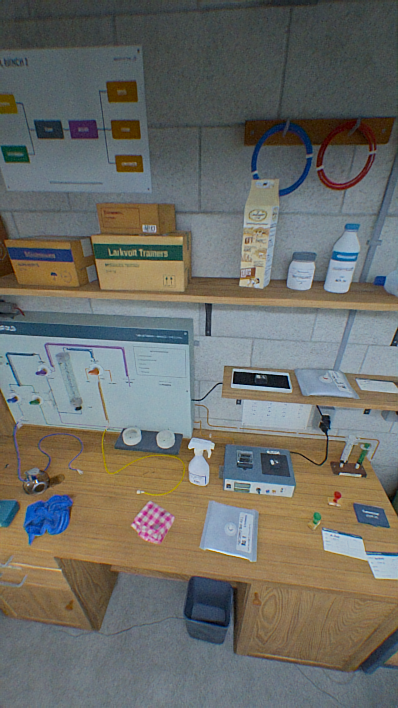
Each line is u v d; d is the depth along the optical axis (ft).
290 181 2.492
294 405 3.746
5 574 3.517
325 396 2.989
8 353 3.351
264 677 4.067
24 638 4.411
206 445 3.219
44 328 3.156
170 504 3.354
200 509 3.303
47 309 3.433
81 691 3.938
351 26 1.987
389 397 2.981
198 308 3.204
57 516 3.166
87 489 3.521
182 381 3.318
